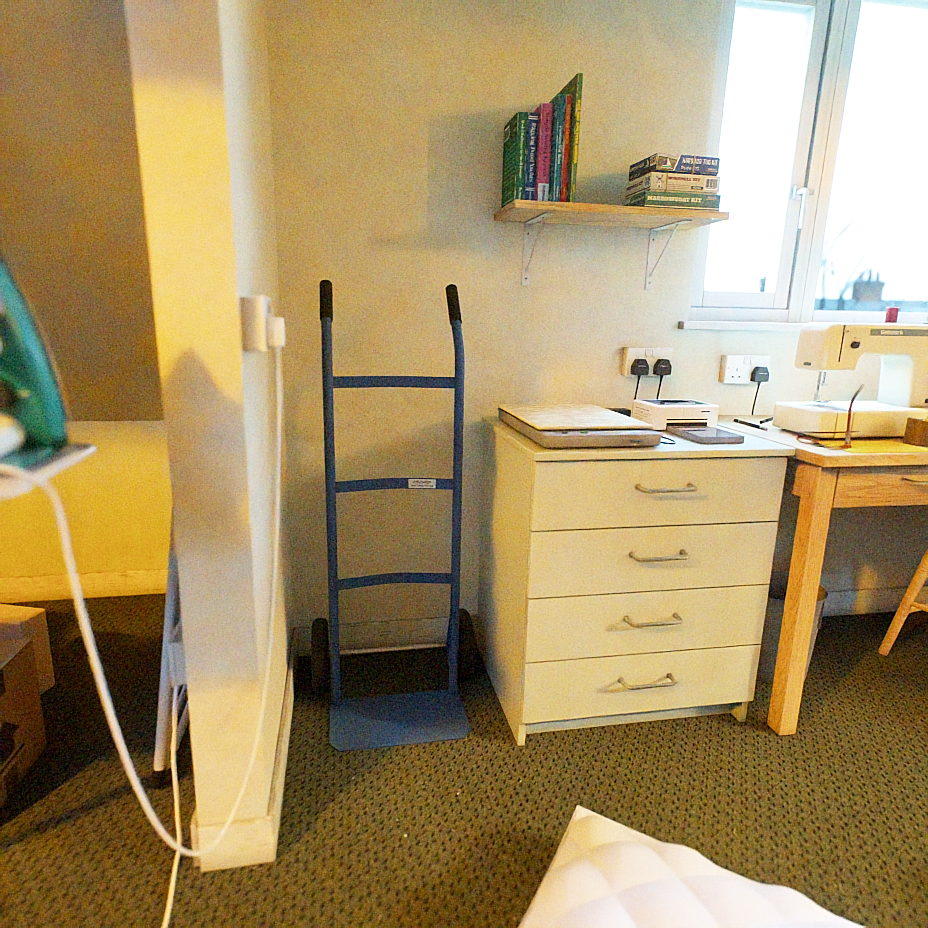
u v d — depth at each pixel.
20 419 0.782
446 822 1.309
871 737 1.617
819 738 1.607
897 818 1.356
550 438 1.371
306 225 1.662
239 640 1.106
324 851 1.233
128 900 1.126
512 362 1.853
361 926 1.085
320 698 1.717
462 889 1.158
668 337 1.929
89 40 0.942
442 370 1.819
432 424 1.850
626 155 1.779
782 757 1.532
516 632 1.534
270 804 1.221
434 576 1.676
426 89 1.643
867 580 2.290
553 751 1.529
